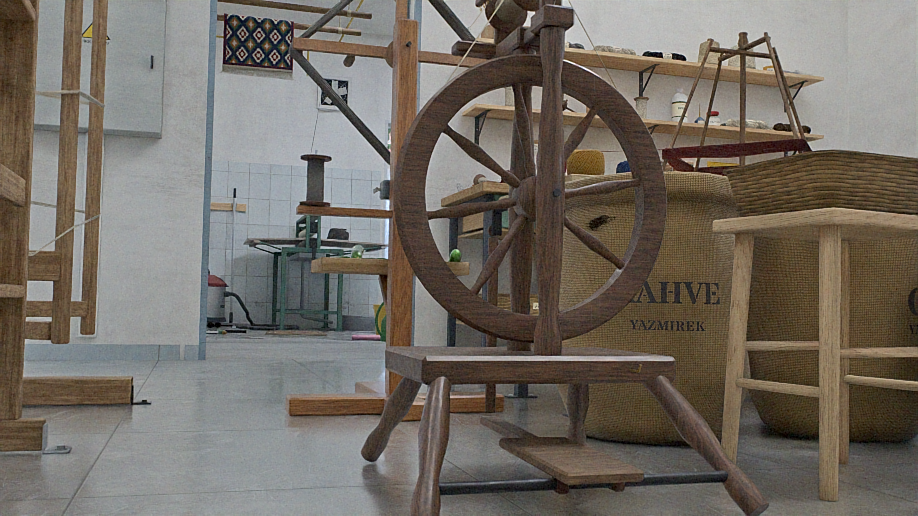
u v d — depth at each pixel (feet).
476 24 14.213
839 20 16.333
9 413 4.983
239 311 26.925
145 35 12.250
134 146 12.605
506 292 14.193
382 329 19.248
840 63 16.303
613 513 3.855
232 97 27.127
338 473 4.618
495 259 4.279
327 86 7.430
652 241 4.510
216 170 26.879
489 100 14.231
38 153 12.230
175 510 3.744
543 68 4.219
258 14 26.819
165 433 5.847
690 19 15.393
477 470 4.781
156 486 4.210
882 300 5.927
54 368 10.795
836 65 16.275
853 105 16.191
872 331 5.919
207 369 11.124
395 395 4.711
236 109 27.149
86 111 11.987
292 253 27.198
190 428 6.093
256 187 27.214
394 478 4.518
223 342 17.748
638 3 15.101
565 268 6.153
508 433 4.515
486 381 3.971
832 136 16.189
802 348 5.064
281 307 24.392
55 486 4.163
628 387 5.648
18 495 3.962
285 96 27.607
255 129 27.297
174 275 12.700
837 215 4.197
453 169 14.007
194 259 12.790
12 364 4.997
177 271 12.714
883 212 4.366
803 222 4.351
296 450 5.294
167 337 12.640
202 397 7.997
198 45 12.919
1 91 5.033
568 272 6.102
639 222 4.538
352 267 7.271
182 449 5.247
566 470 3.548
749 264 4.825
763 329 6.361
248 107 27.259
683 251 5.620
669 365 4.243
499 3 4.806
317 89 27.822
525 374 4.023
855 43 16.194
